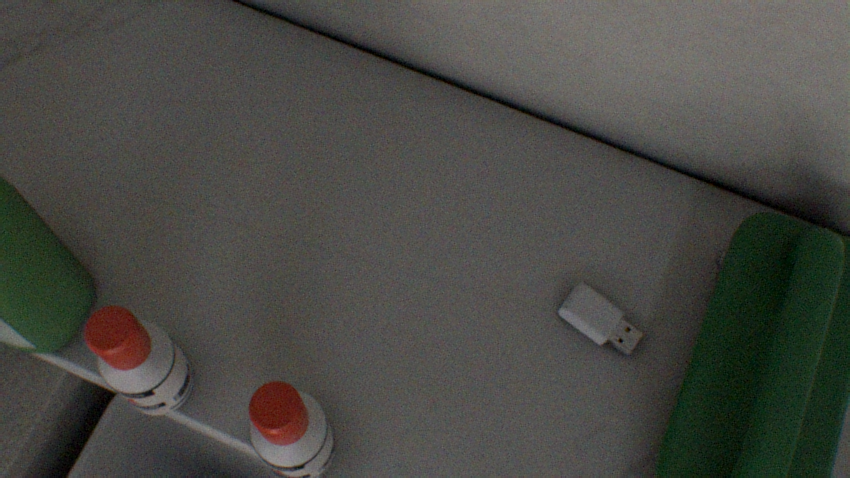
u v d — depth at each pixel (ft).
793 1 1.206
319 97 1.679
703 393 1.364
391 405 1.487
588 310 1.499
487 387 1.496
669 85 1.455
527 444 1.465
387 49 1.700
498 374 1.503
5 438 3.205
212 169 1.631
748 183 1.592
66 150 1.646
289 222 1.596
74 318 1.496
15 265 1.292
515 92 1.648
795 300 1.293
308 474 1.390
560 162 1.632
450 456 1.459
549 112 1.657
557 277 1.559
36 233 1.315
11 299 1.325
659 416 1.478
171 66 1.703
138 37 1.725
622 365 1.507
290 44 1.717
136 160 1.638
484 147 1.643
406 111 1.668
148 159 1.639
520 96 1.652
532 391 1.493
